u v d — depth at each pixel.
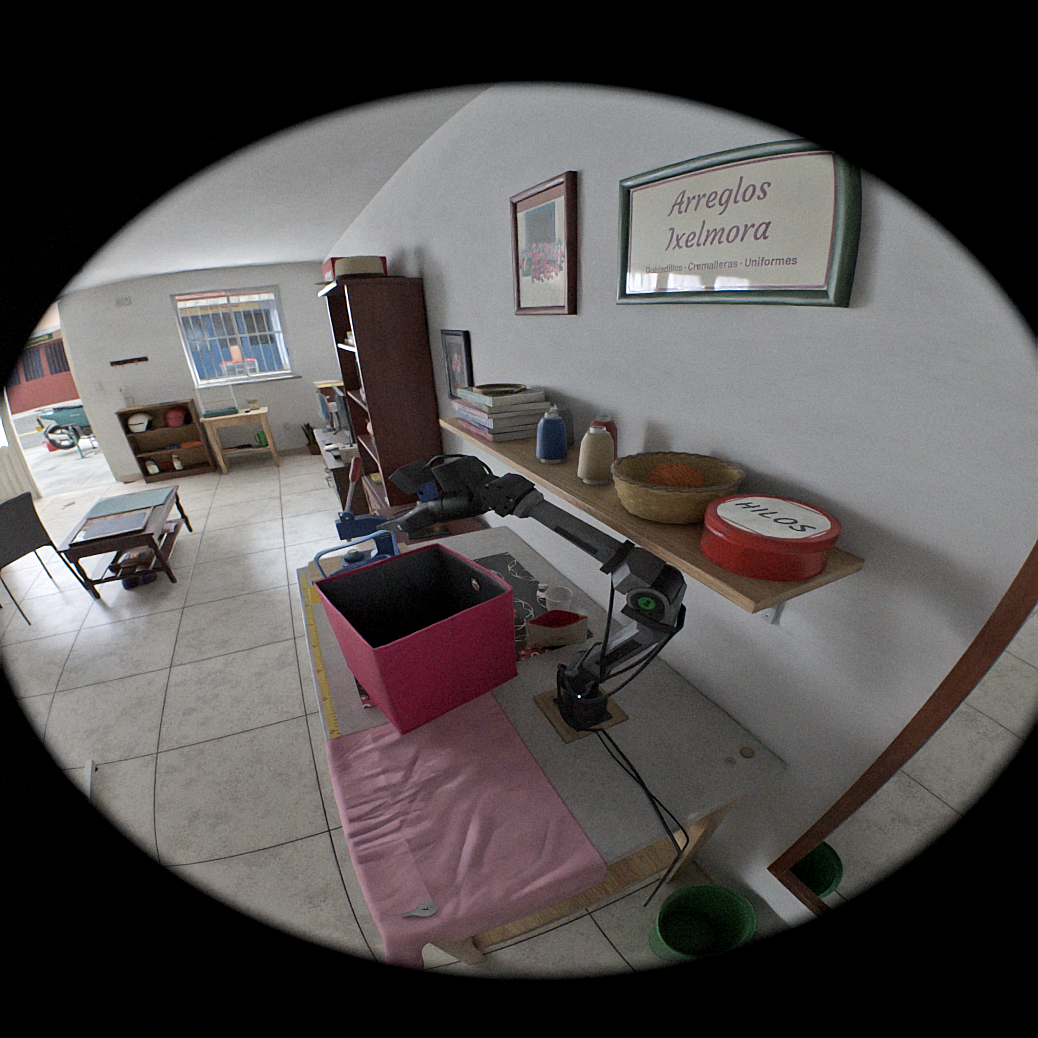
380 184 1.832
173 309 3.969
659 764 0.784
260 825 1.318
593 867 0.617
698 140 0.546
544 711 0.893
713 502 0.587
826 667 0.653
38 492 4.142
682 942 0.981
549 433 0.887
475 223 1.212
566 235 0.851
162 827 1.259
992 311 0.352
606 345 0.892
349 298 1.653
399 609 1.049
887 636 0.555
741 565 0.526
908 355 0.444
